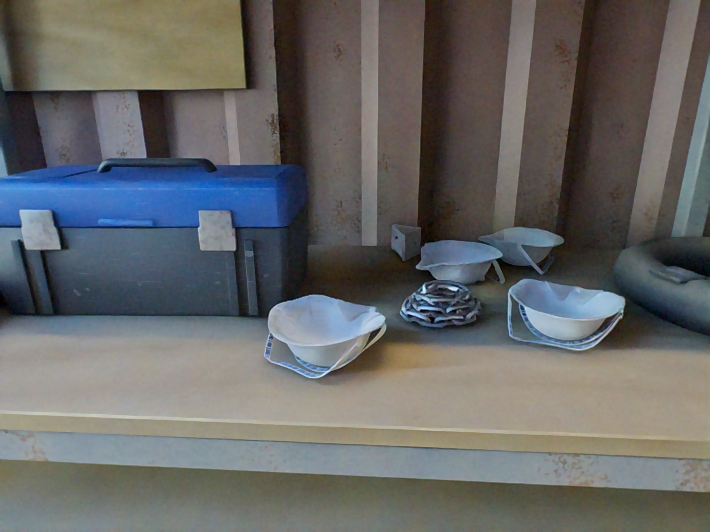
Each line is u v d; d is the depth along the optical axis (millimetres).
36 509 586
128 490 614
